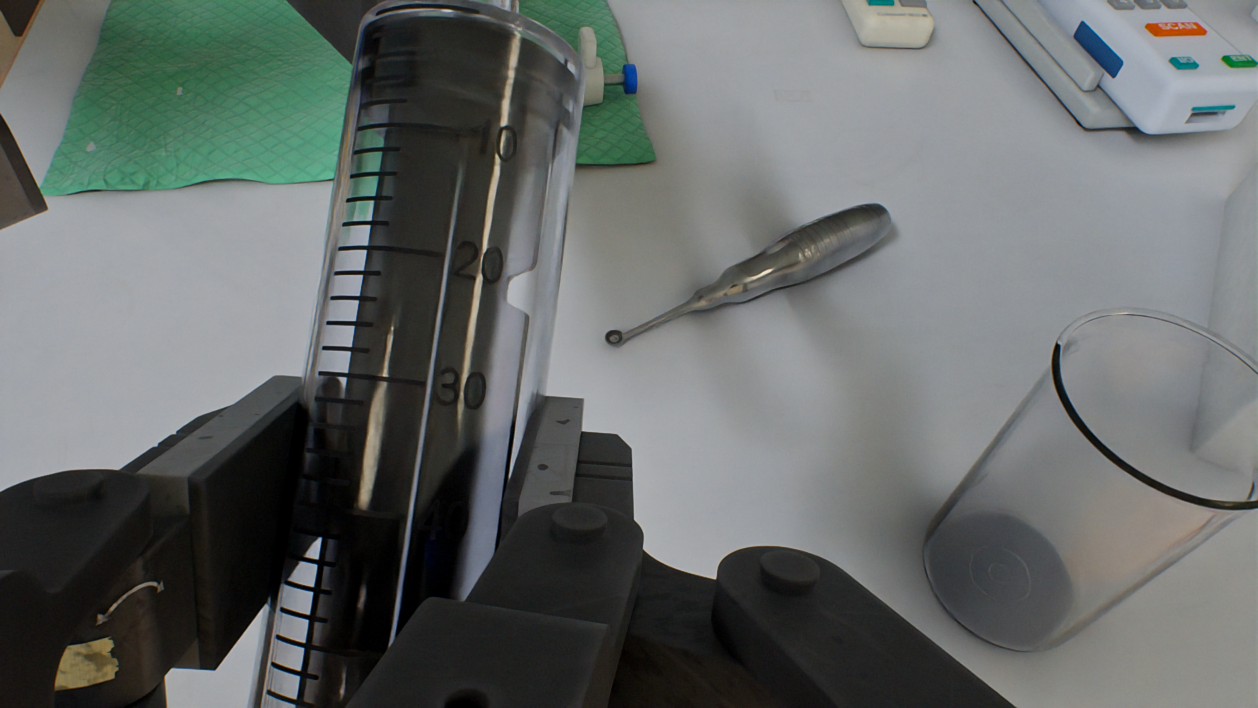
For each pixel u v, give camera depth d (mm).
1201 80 507
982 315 449
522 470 88
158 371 379
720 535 351
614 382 398
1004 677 322
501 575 66
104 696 72
